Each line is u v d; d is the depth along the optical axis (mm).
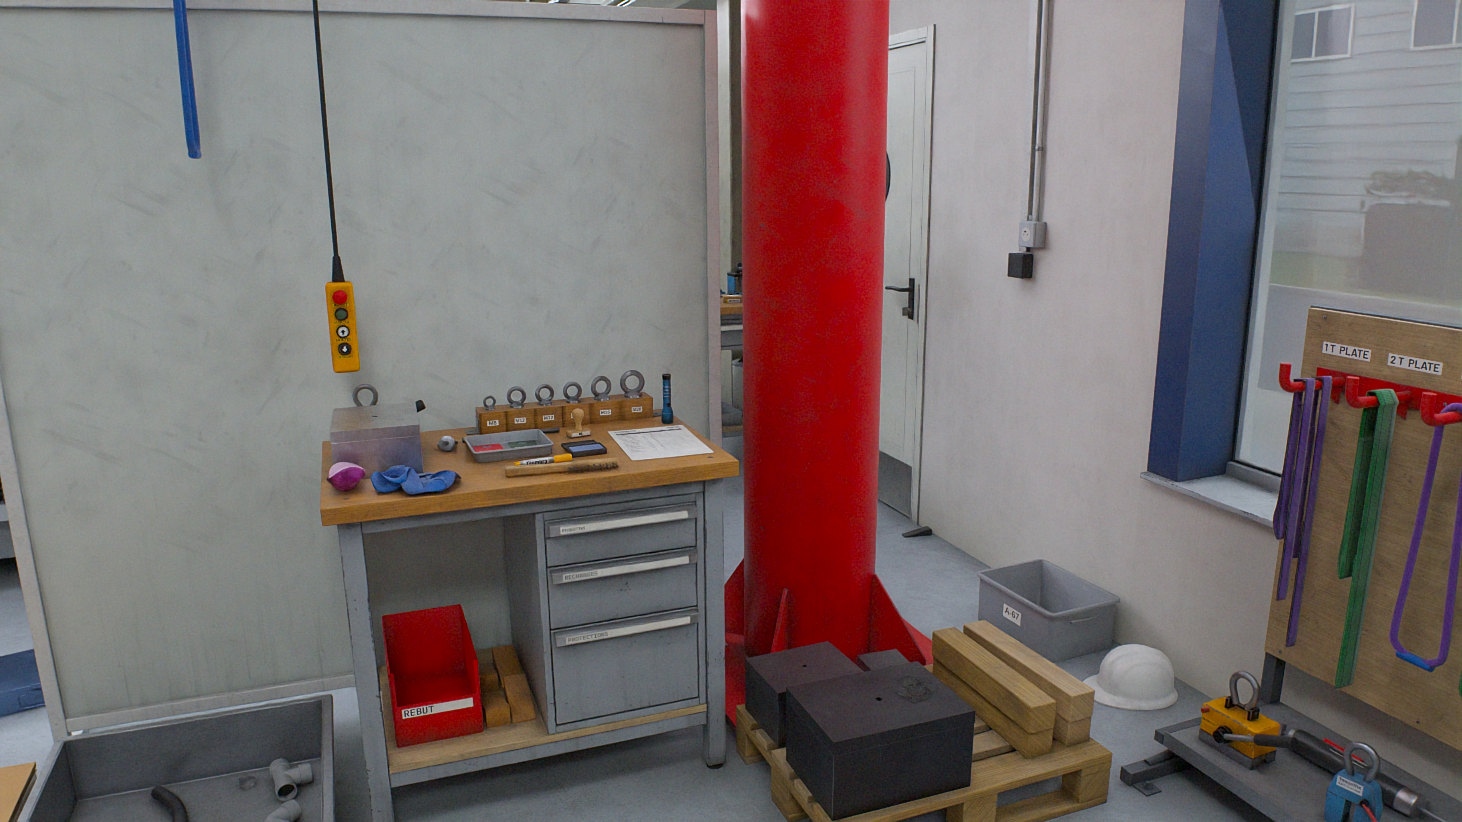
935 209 4128
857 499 2984
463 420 2855
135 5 2333
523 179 2771
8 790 2211
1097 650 3270
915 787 2267
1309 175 2742
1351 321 2339
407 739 2401
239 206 2526
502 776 2626
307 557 2778
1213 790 2519
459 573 2948
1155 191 3000
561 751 2480
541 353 2895
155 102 2406
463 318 2794
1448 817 2171
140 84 2386
